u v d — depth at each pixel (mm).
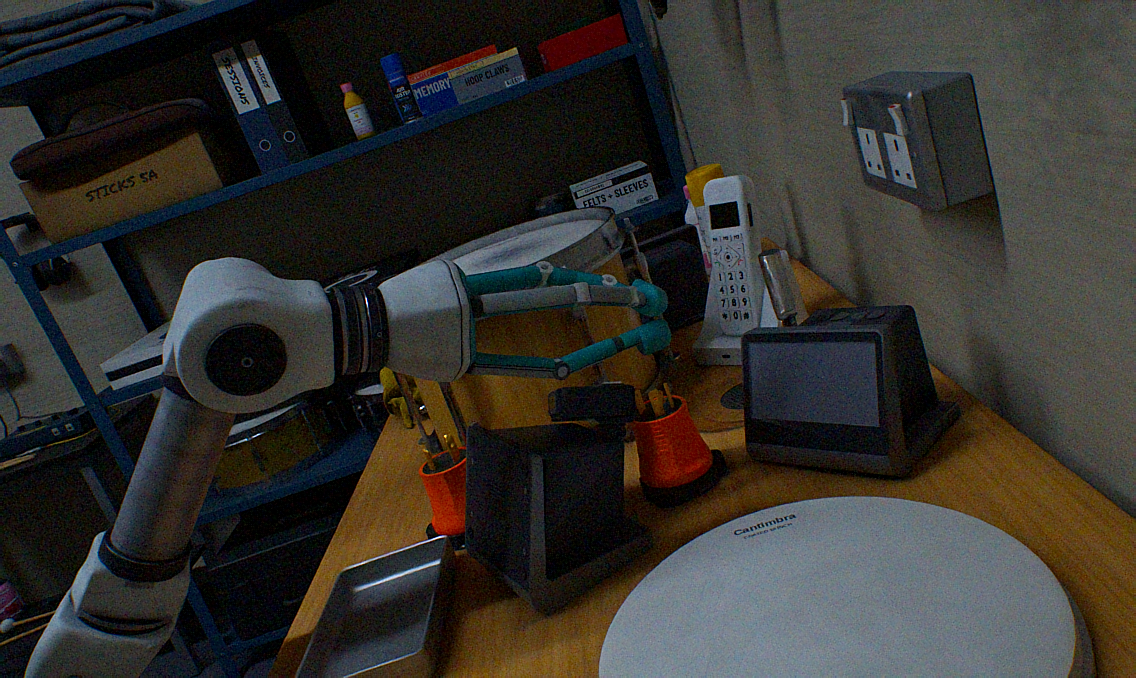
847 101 742
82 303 2764
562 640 631
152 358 2346
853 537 591
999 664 461
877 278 994
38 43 2174
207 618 2512
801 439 718
